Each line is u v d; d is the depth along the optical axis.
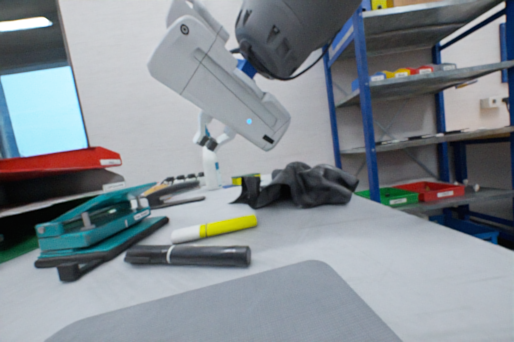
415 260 0.119
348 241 0.154
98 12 1.195
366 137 0.897
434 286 0.097
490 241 0.996
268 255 0.151
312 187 0.265
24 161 0.441
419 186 1.184
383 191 1.178
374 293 0.098
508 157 1.326
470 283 0.095
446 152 1.267
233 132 0.240
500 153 1.323
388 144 0.965
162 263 0.161
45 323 0.112
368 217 0.197
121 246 0.199
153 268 0.158
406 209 0.916
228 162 1.286
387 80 0.866
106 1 1.191
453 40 1.121
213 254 0.143
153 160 1.274
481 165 1.326
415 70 0.897
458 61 1.267
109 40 1.209
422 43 1.219
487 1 0.896
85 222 0.197
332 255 0.138
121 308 0.110
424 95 1.280
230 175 1.293
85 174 0.446
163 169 1.280
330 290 0.100
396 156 1.308
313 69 1.251
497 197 0.921
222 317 0.093
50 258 0.191
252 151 1.284
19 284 0.165
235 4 1.209
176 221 0.291
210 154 0.571
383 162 1.309
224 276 0.132
